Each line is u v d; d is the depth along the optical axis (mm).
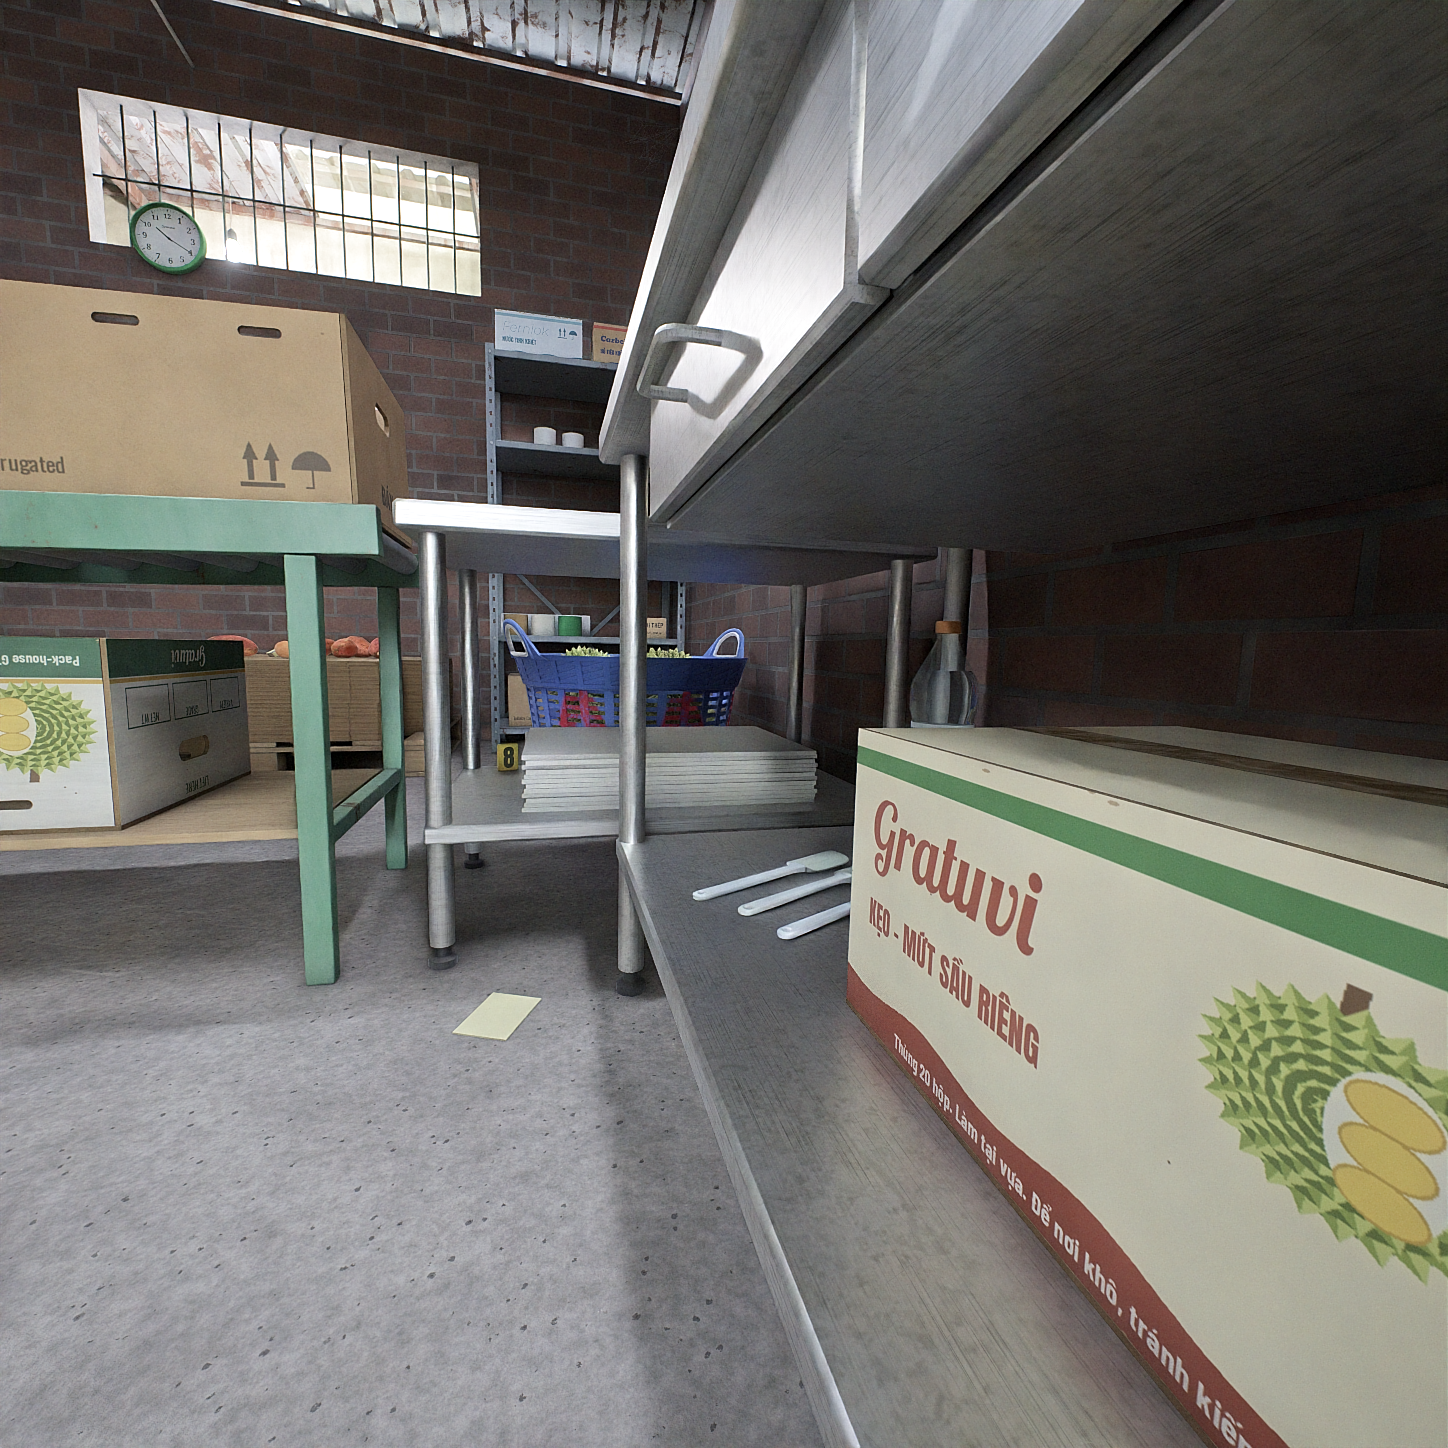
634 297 3459
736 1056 459
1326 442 382
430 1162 655
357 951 1097
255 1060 808
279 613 3231
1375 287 224
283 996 954
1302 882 206
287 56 2985
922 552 1133
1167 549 770
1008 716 1036
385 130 3108
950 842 389
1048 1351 269
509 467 3296
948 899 392
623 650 924
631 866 852
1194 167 171
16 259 2838
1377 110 152
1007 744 433
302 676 934
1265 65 141
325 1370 466
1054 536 701
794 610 1639
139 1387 453
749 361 356
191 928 1171
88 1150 661
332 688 2429
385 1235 573
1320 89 147
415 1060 814
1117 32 139
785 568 1312
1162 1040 254
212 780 1216
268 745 2399
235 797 1168
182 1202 603
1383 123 156
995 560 1062
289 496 965
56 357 882
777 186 312
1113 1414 247
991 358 283
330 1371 466
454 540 1044
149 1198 606
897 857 450
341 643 2769
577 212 3347
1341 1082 196
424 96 3130
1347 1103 194
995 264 215
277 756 2416
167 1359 471
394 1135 690
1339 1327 197
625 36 3183
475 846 1512
